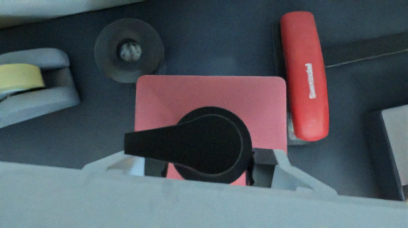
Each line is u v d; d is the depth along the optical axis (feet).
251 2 1.193
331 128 1.165
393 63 1.187
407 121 0.907
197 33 1.180
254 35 1.184
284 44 1.060
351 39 1.191
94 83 1.158
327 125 1.014
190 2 1.188
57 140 1.141
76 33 1.170
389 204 0.318
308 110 1.001
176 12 1.184
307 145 1.158
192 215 0.272
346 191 1.149
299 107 1.006
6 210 0.257
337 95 1.174
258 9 1.191
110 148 1.143
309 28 1.048
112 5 1.185
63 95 1.048
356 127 1.167
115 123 1.150
